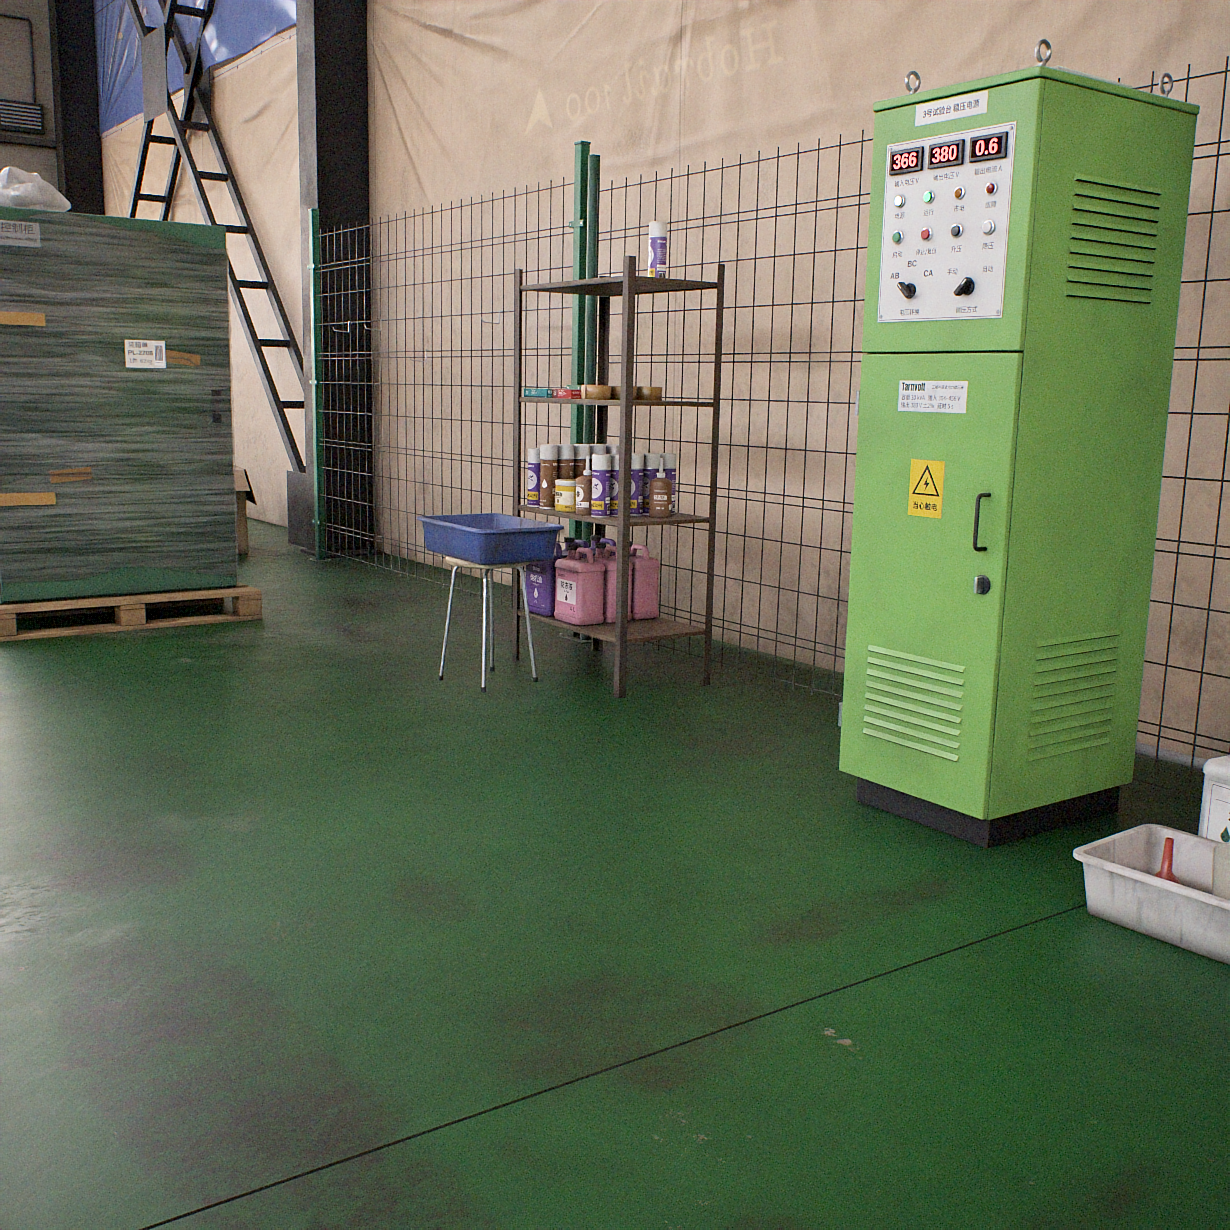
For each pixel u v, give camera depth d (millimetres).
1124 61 3661
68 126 11999
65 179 11943
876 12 4375
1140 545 3131
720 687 4582
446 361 7069
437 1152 1772
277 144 8699
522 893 2683
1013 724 2954
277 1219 1623
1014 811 3009
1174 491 3663
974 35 4068
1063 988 2305
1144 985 2323
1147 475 3101
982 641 2902
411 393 7446
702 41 5106
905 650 3091
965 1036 2124
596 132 5741
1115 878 2565
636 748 3783
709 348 5245
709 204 5169
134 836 2968
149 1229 1599
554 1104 1897
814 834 3079
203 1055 2013
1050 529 2918
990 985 2310
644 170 5487
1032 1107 1916
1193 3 3482
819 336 4735
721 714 4201
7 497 5111
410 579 6954
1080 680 3077
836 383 4689
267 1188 1691
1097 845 2662
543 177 6116
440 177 6929
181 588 5577
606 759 3664
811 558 4879
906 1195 1699
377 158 7535
